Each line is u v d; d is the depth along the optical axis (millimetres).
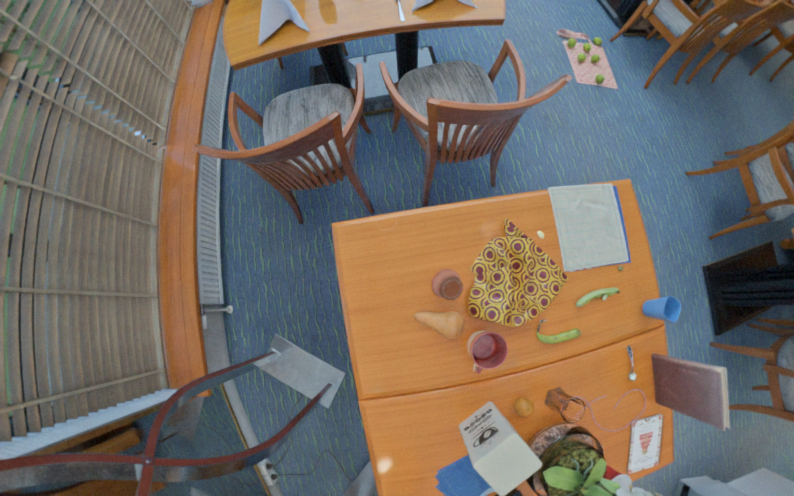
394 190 1625
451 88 1185
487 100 1173
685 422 1316
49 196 678
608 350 694
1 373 449
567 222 753
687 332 1420
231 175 1680
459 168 1638
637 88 1729
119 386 850
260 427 1416
